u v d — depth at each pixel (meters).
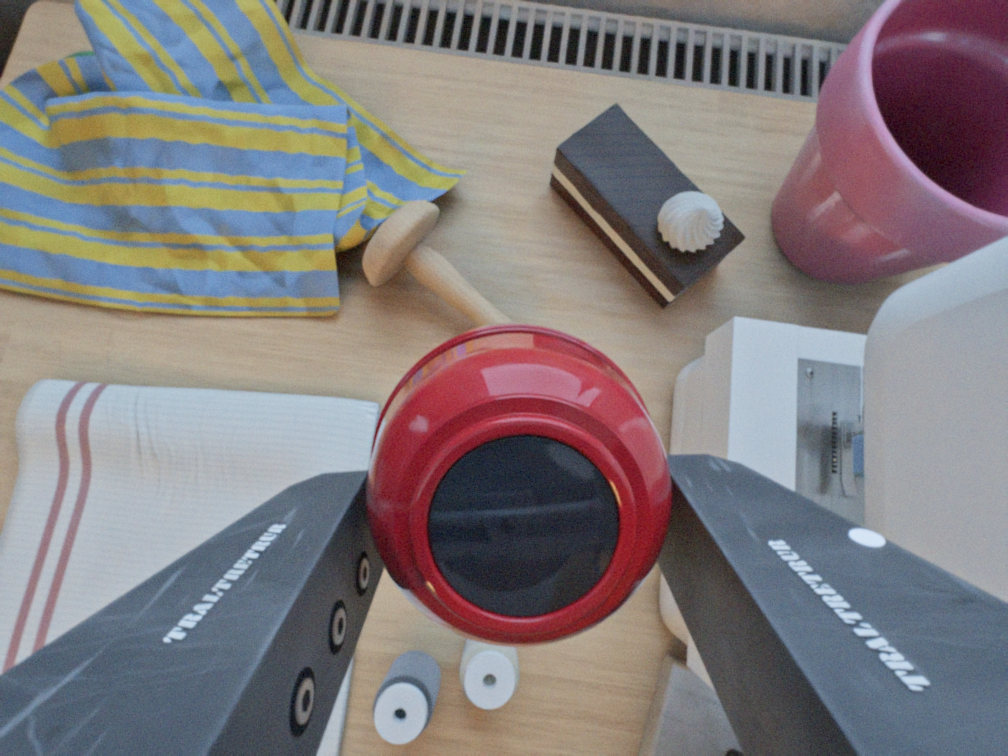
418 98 0.374
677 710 0.281
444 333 0.339
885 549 0.074
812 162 0.290
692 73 0.463
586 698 0.297
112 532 0.304
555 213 0.358
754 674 0.067
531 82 0.379
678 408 0.310
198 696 0.057
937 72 0.295
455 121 0.371
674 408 0.317
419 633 0.302
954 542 0.116
